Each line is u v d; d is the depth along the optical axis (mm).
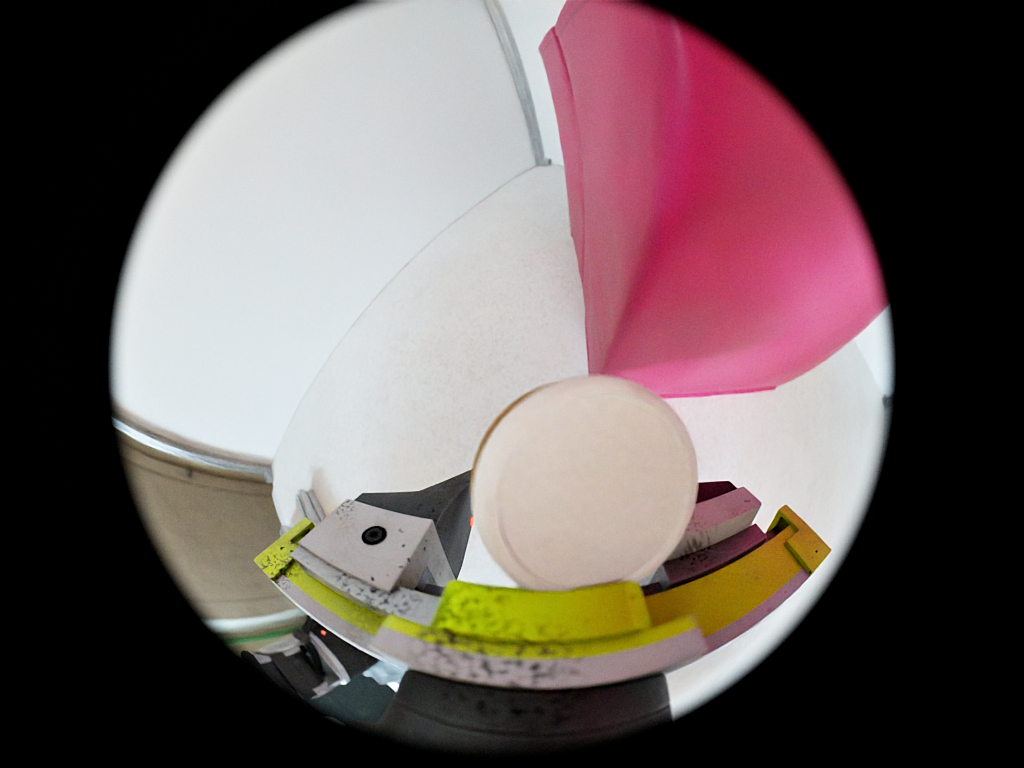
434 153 287
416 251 400
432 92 188
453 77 180
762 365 105
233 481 434
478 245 362
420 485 234
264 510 495
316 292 290
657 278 63
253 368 243
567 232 322
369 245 321
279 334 266
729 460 152
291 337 287
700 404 185
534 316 277
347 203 246
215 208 80
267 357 261
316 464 287
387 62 98
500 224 373
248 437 263
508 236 352
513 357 264
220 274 136
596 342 165
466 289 326
